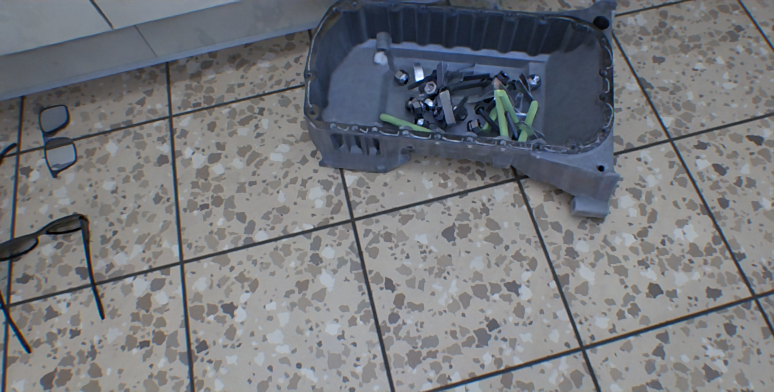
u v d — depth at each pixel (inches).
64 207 29.56
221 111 32.04
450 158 30.26
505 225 28.45
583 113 27.98
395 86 32.11
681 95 31.70
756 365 25.04
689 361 25.22
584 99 28.21
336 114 30.86
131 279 27.67
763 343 25.47
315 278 27.47
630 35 33.74
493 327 26.18
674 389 24.70
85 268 27.99
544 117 30.31
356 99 31.14
